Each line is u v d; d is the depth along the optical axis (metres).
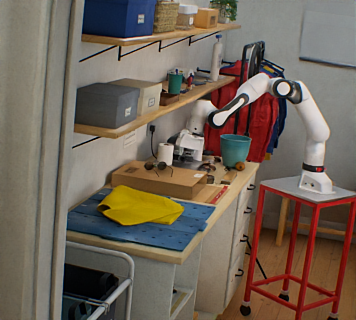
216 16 4.265
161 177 3.753
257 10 5.992
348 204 5.665
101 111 2.927
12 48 1.422
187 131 4.141
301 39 5.947
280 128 5.790
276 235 6.141
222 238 4.234
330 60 5.892
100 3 2.853
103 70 3.485
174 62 4.668
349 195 4.265
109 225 3.139
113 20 2.852
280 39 5.990
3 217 1.500
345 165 6.051
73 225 3.088
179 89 3.913
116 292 2.708
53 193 1.543
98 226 3.111
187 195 3.659
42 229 1.516
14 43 1.421
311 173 4.263
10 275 1.529
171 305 3.220
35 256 1.519
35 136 1.451
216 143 5.480
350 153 6.022
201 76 4.868
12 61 1.428
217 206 3.610
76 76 1.561
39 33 1.409
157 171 3.859
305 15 5.875
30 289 1.525
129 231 3.093
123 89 3.075
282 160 6.179
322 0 5.818
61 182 1.549
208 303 4.333
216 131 5.464
